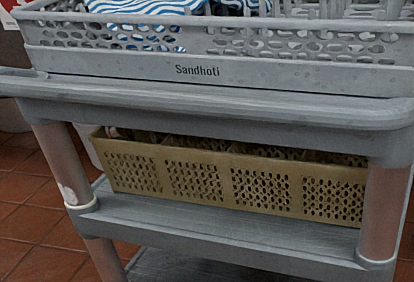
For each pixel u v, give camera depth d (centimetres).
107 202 85.9
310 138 55.7
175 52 61.2
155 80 65.2
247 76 59.4
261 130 57.3
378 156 54.3
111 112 63.5
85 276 128.2
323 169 67.8
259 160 70.5
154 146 75.4
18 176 171.9
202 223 79.2
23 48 108.0
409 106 45.0
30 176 171.3
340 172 67.5
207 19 56.1
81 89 53.0
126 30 61.6
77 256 135.2
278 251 72.0
